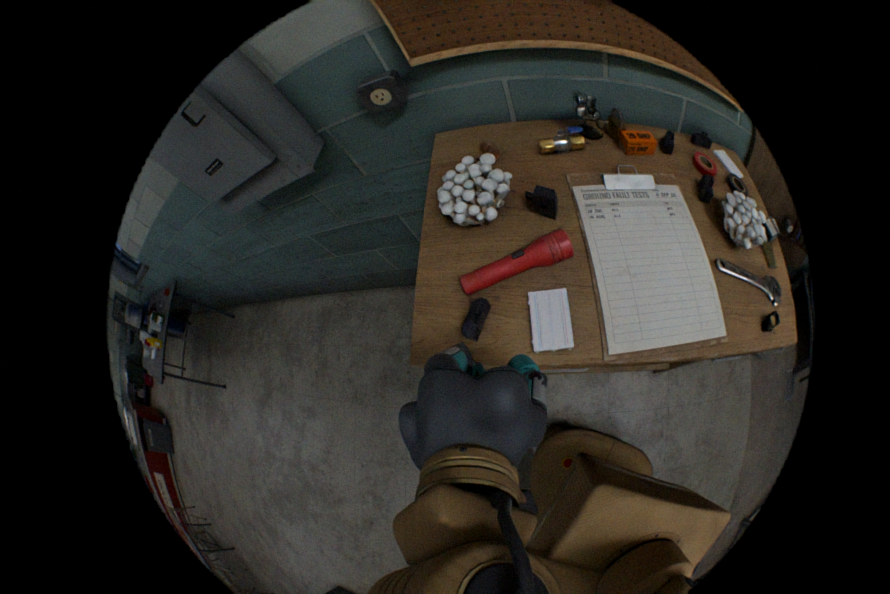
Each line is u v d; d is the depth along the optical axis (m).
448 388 0.179
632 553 0.258
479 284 0.409
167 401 2.309
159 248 0.858
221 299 1.808
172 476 1.922
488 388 0.183
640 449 0.920
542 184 0.452
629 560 0.245
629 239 0.384
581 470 0.456
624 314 0.362
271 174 0.510
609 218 0.400
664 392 1.051
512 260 0.395
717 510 0.241
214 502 1.627
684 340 0.326
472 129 0.532
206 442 1.792
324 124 0.500
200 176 0.400
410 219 0.921
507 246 0.439
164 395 2.389
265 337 1.765
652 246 0.370
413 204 0.840
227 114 0.279
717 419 0.915
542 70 0.368
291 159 0.478
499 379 0.184
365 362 1.482
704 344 0.315
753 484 0.648
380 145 0.593
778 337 0.255
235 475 1.590
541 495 0.872
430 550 0.103
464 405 0.172
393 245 1.098
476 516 0.110
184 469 1.915
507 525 0.095
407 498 1.239
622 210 0.397
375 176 0.706
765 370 0.841
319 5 0.142
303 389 1.557
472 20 0.252
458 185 0.405
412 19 0.247
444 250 0.467
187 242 0.894
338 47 0.295
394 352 1.450
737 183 0.330
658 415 1.034
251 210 0.784
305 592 1.173
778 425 0.677
